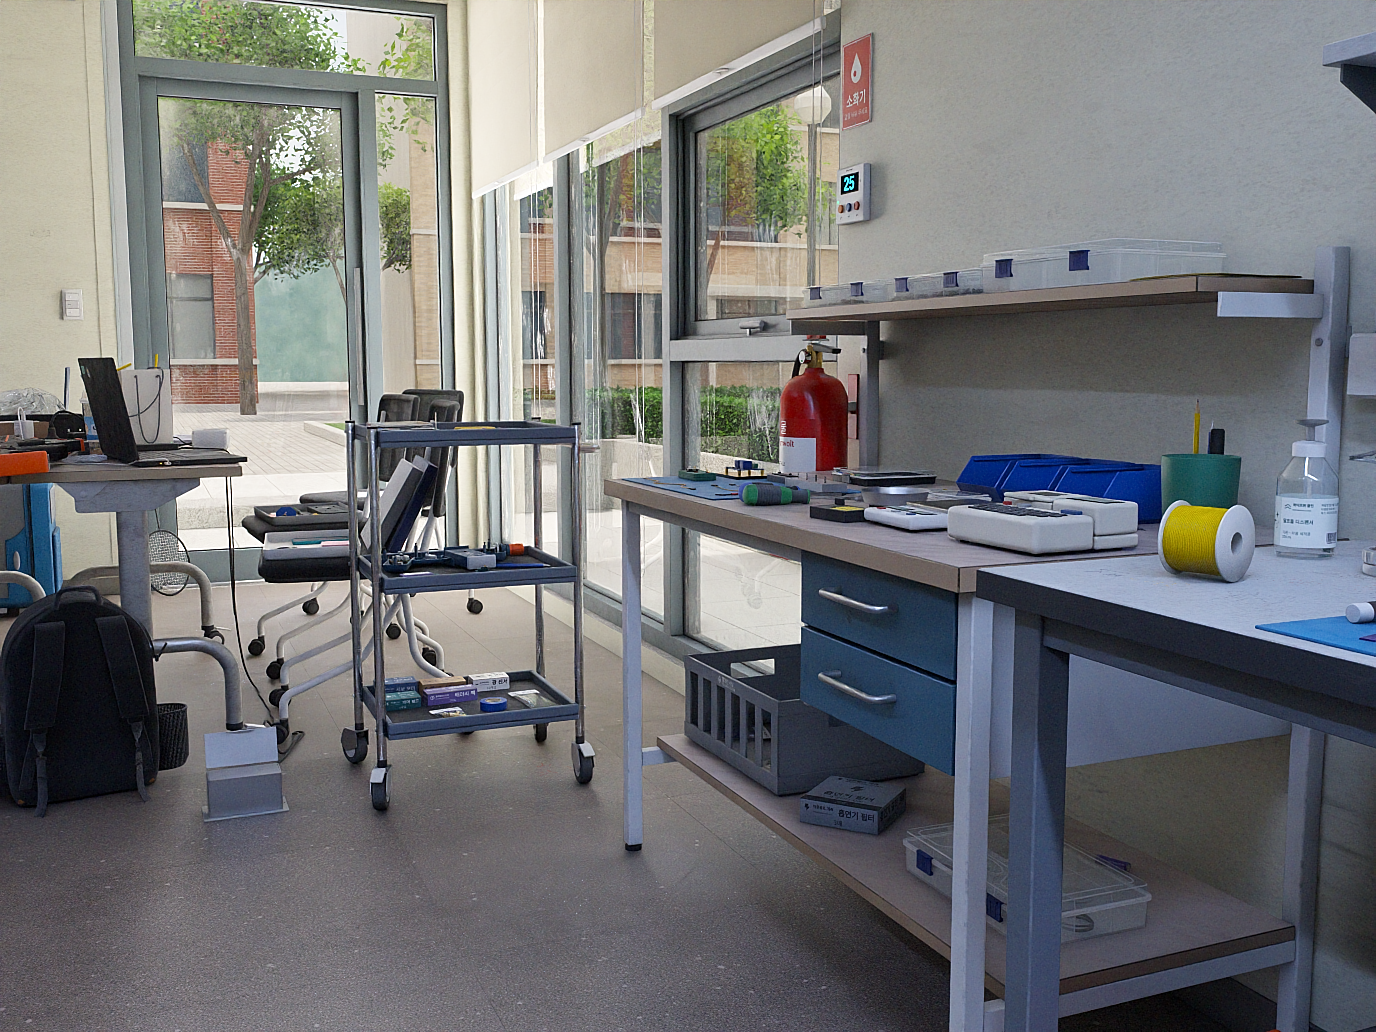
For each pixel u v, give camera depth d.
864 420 2.714
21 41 5.151
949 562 1.478
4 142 5.164
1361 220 1.645
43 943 2.188
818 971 2.084
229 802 2.791
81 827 2.734
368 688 3.169
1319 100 1.694
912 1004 1.976
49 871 2.498
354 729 3.151
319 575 3.302
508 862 2.540
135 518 3.074
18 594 4.979
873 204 2.719
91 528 5.430
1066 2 2.137
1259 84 1.782
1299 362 1.742
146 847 2.621
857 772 2.307
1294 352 1.749
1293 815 1.735
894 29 2.615
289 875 2.477
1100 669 1.596
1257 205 1.795
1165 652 1.121
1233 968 1.700
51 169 5.238
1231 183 1.835
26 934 2.222
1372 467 1.646
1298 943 1.739
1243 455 1.838
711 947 2.169
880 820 2.076
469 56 5.806
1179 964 1.661
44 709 2.790
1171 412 1.962
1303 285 1.665
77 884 2.435
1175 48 1.921
